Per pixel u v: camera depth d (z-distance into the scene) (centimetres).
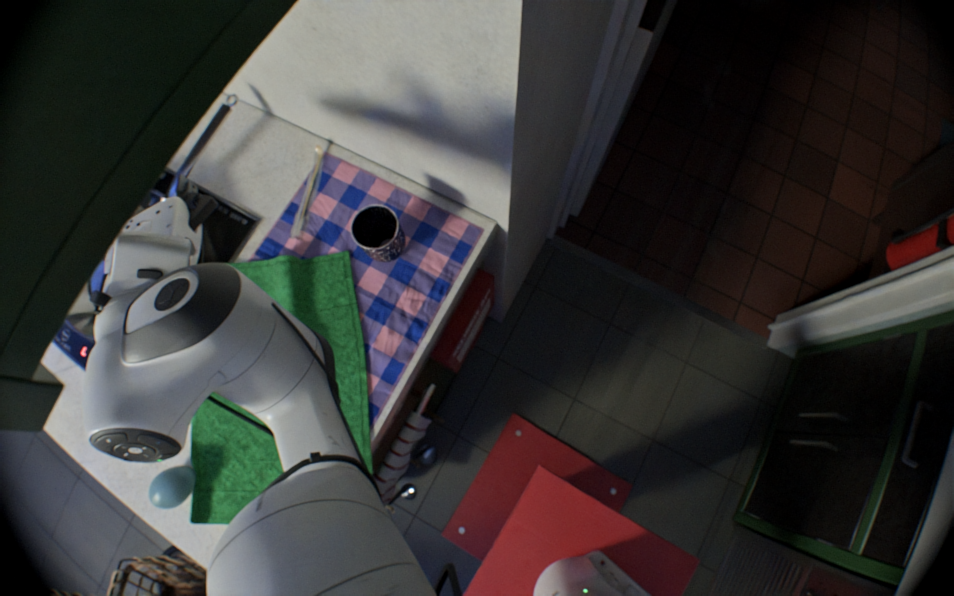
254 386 38.0
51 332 13.9
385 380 72.3
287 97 74.9
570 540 79.7
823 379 128.6
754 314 164.8
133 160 14.2
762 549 116.5
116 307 37.8
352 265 77.5
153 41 12.8
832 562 94.3
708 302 166.6
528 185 78.2
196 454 68.9
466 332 92.6
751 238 172.6
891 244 112.3
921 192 141.4
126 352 32.9
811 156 181.3
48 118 10.9
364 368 72.4
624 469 152.5
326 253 78.3
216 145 85.1
